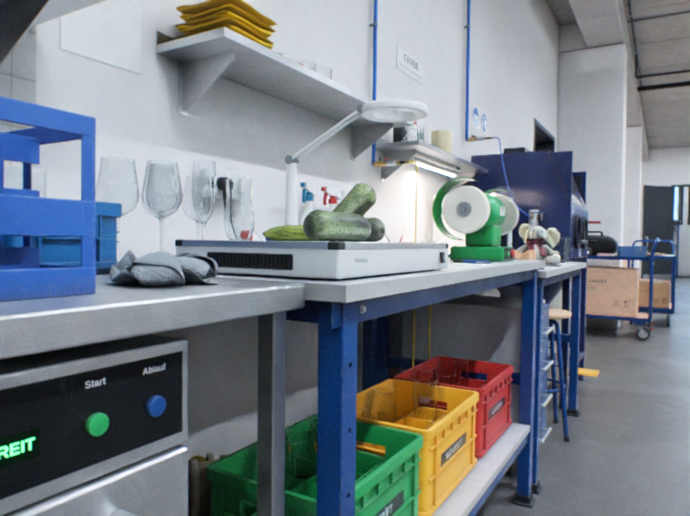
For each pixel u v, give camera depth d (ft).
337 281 2.671
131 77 4.328
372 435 4.232
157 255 2.214
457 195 5.490
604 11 17.009
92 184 1.878
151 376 1.886
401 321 8.915
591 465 7.642
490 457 5.436
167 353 1.949
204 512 3.950
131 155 4.351
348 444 2.659
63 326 1.497
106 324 1.614
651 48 22.868
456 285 4.011
